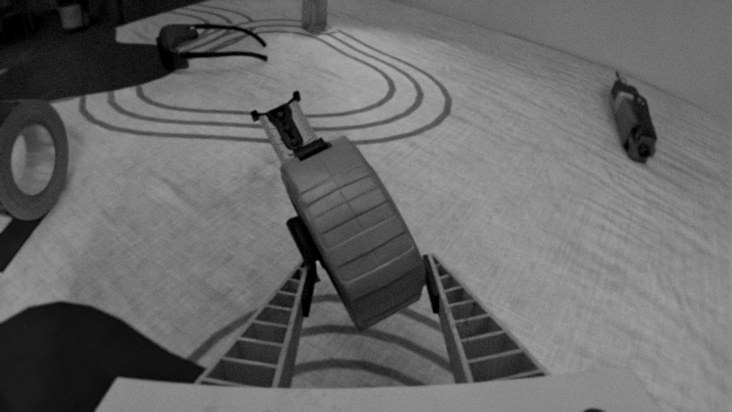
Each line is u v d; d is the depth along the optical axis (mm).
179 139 449
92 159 410
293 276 165
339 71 621
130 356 250
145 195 373
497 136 510
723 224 415
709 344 285
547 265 346
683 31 665
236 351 124
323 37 740
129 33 728
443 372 265
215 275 311
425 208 392
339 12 881
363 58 671
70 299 276
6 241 309
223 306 290
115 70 590
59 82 555
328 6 916
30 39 3210
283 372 112
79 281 290
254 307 292
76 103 504
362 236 148
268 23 789
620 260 357
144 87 546
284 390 78
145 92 534
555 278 335
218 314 285
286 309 140
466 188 421
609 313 309
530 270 341
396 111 535
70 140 435
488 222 383
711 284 339
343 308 299
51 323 258
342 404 74
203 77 577
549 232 379
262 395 76
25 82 556
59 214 343
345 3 948
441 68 667
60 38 3194
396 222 151
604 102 643
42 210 334
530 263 347
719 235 398
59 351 243
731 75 646
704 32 642
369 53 691
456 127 517
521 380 77
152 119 479
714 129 636
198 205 369
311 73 608
